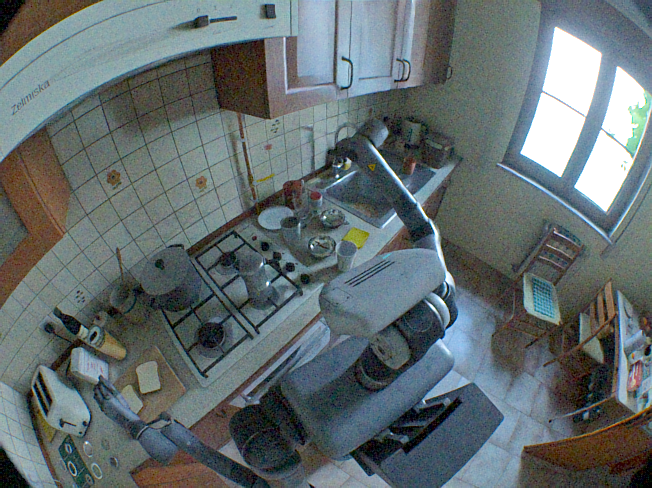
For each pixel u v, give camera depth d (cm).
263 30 31.6
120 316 72.3
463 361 144.5
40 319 39.1
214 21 24.4
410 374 33.4
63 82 11.8
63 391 34.0
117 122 47.2
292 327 77.1
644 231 65.1
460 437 21.5
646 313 60.1
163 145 64.8
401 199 65.6
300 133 113.2
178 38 22.3
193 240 95.2
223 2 22.8
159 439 32.5
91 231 54.4
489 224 186.0
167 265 69.5
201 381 60.7
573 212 116.9
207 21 22.5
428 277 19.7
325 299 21.0
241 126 82.1
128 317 65.9
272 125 97.6
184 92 60.2
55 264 43.9
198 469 72.8
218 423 73.8
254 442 26.3
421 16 79.1
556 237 118.7
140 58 19.9
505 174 152.6
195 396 57.5
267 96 55.1
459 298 182.0
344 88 72.3
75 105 33.1
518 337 151.8
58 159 34.9
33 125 10.6
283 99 59.1
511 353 143.2
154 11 16.2
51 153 30.2
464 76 131.3
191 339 70.3
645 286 69.6
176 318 75.1
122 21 13.6
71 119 33.3
